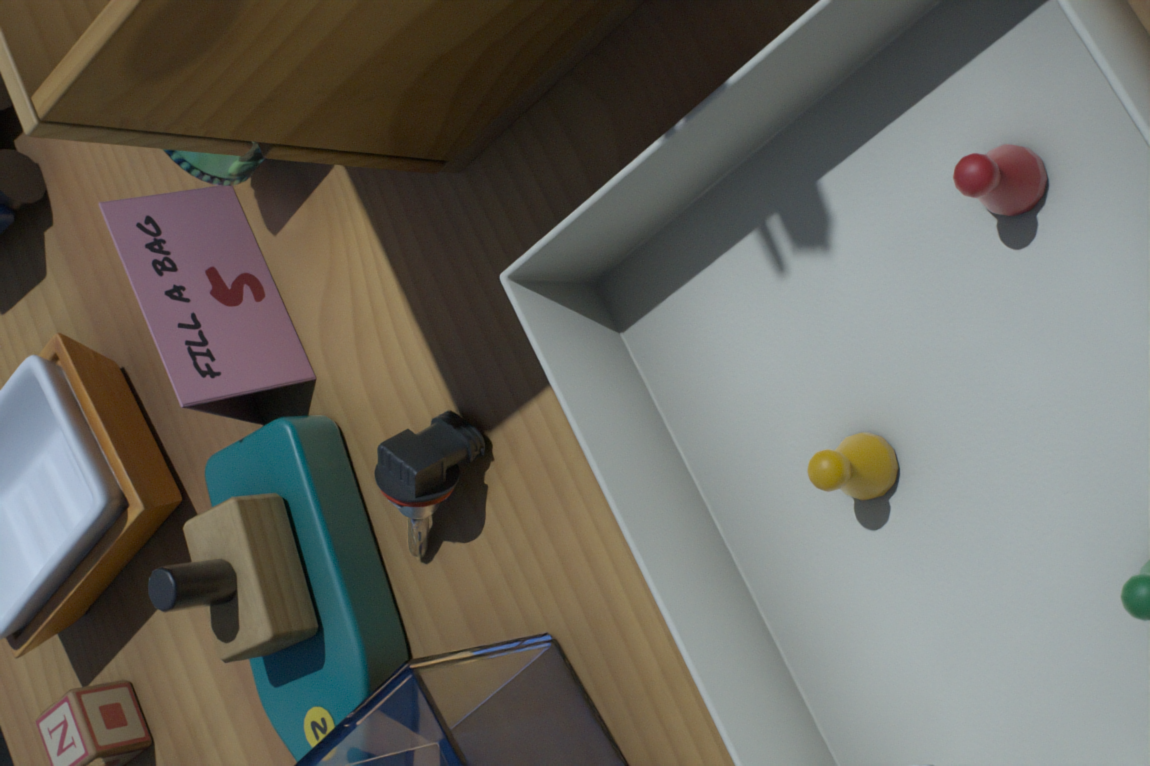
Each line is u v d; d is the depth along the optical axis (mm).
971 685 567
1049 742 551
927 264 572
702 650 583
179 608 691
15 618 817
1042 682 552
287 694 732
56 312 872
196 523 721
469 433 690
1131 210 530
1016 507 555
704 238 626
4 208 861
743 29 617
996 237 557
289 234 765
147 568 833
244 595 704
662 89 640
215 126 595
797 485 605
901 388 579
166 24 533
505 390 690
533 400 682
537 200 678
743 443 619
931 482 574
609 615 662
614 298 652
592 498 665
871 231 585
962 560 568
